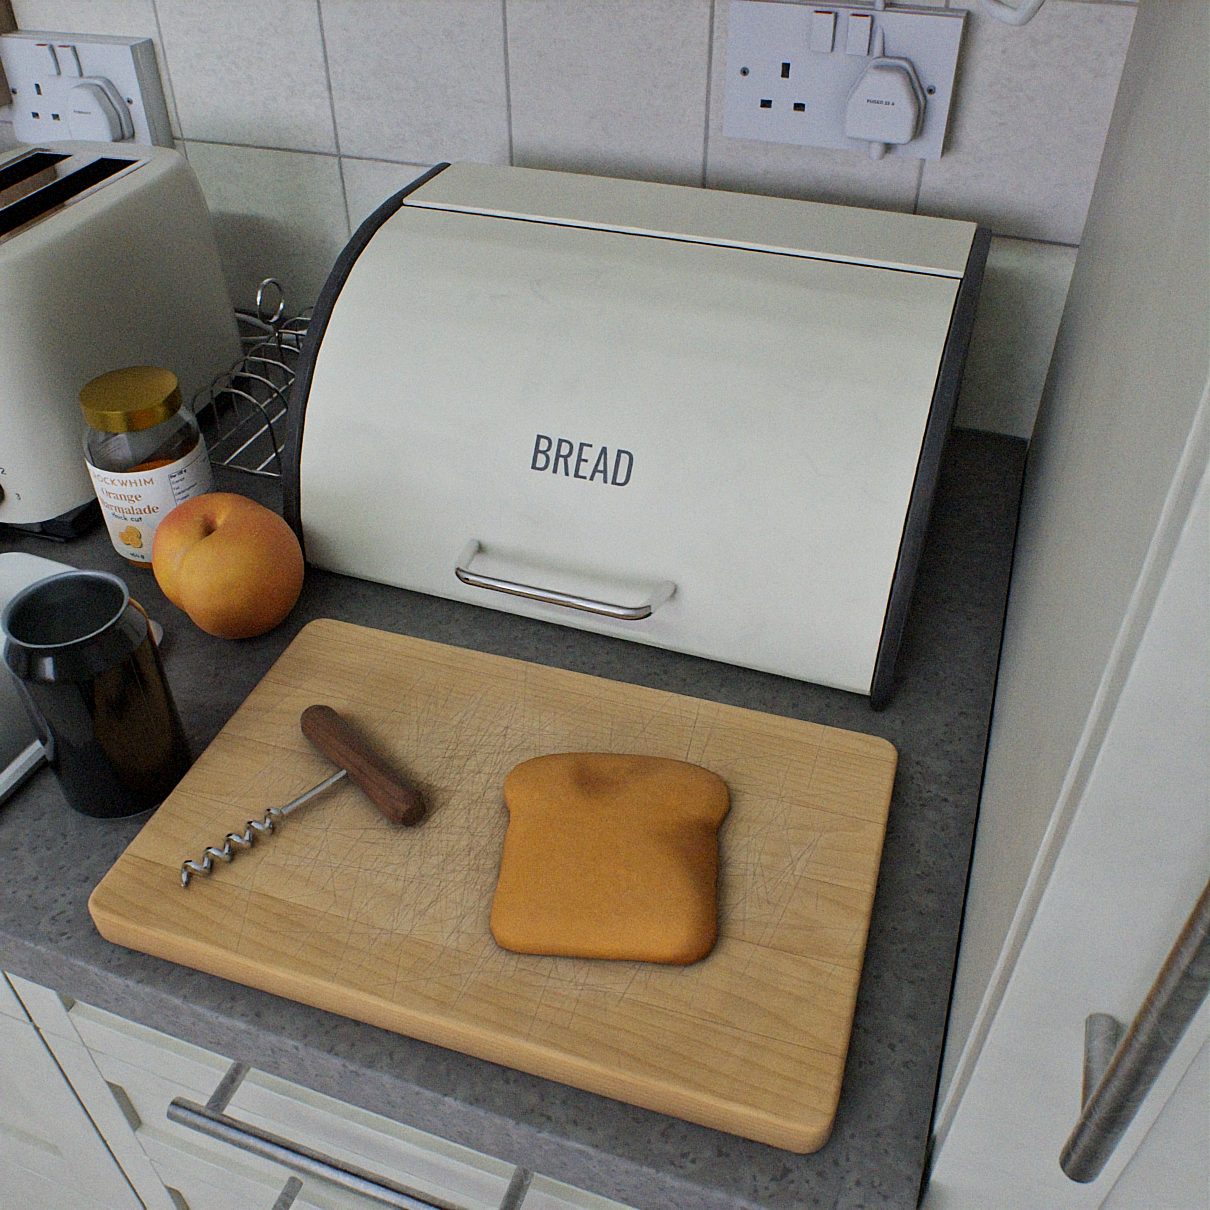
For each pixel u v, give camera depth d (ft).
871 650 2.047
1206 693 0.886
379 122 2.921
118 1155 2.585
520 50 2.687
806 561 2.027
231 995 1.648
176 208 2.603
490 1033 1.525
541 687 2.047
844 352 2.051
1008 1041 1.226
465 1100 1.525
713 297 2.158
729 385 2.070
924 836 1.872
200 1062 2.070
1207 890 0.835
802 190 2.661
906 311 2.085
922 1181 1.524
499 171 2.600
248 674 2.183
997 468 2.739
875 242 2.265
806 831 1.790
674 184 2.757
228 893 1.701
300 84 2.931
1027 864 1.195
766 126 2.512
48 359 2.307
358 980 1.586
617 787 1.788
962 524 2.558
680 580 2.117
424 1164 1.983
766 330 2.098
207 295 2.767
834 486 2.000
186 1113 1.860
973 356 2.758
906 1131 1.488
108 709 1.739
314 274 3.273
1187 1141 1.269
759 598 2.078
